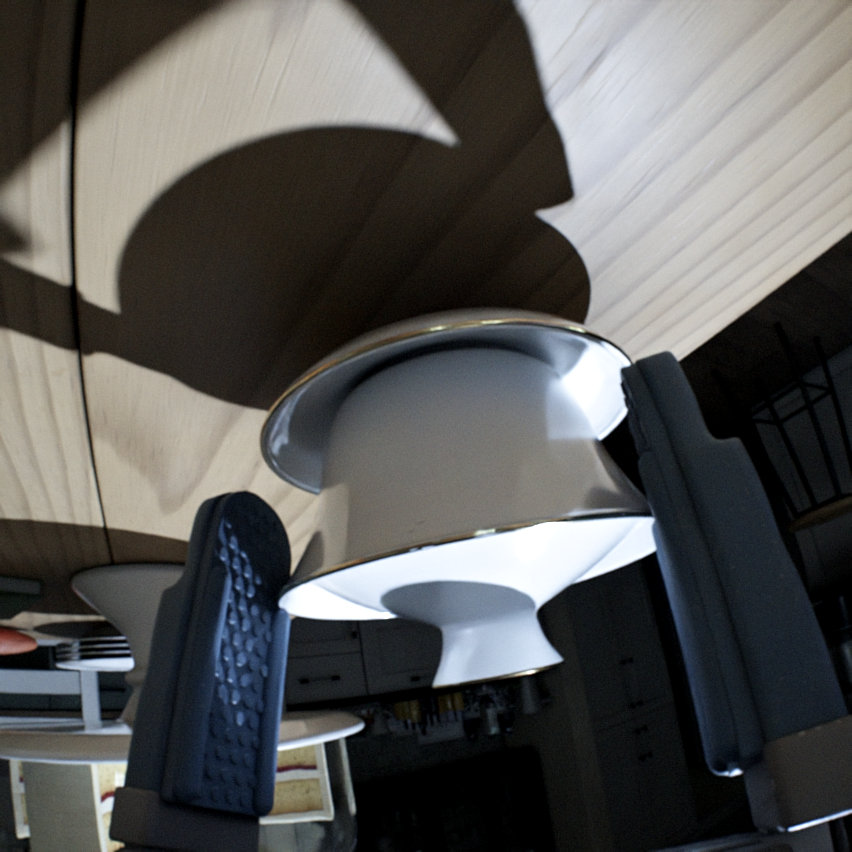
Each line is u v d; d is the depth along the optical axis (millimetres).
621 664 2973
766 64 80
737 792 3675
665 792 2701
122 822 76
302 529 295
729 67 81
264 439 133
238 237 106
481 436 109
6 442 159
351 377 132
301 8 66
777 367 1964
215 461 201
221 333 134
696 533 72
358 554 96
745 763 55
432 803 2405
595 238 123
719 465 75
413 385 120
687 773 2822
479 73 81
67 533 250
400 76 80
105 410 155
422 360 124
